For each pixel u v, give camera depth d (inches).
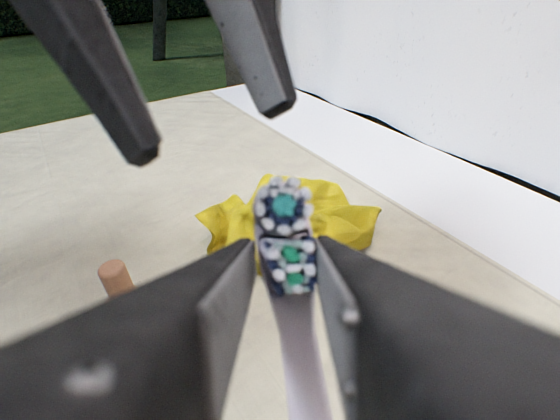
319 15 30.27
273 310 3.58
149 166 22.66
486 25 19.38
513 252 15.98
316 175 21.64
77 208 18.86
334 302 2.02
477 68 20.64
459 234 17.05
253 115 30.07
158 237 16.87
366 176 21.61
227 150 24.50
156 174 21.81
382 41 26.24
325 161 23.12
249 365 11.54
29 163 23.09
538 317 13.01
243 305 2.75
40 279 14.65
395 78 26.30
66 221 17.92
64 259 15.64
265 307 13.47
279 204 3.21
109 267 10.57
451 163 22.96
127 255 15.85
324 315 2.69
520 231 17.22
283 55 3.32
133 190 20.31
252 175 21.66
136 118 2.39
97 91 2.36
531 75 18.73
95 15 2.25
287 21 34.00
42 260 15.59
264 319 13.02
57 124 28.59
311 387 3.46
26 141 25.93
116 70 2.32
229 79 51.28
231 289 2.24
